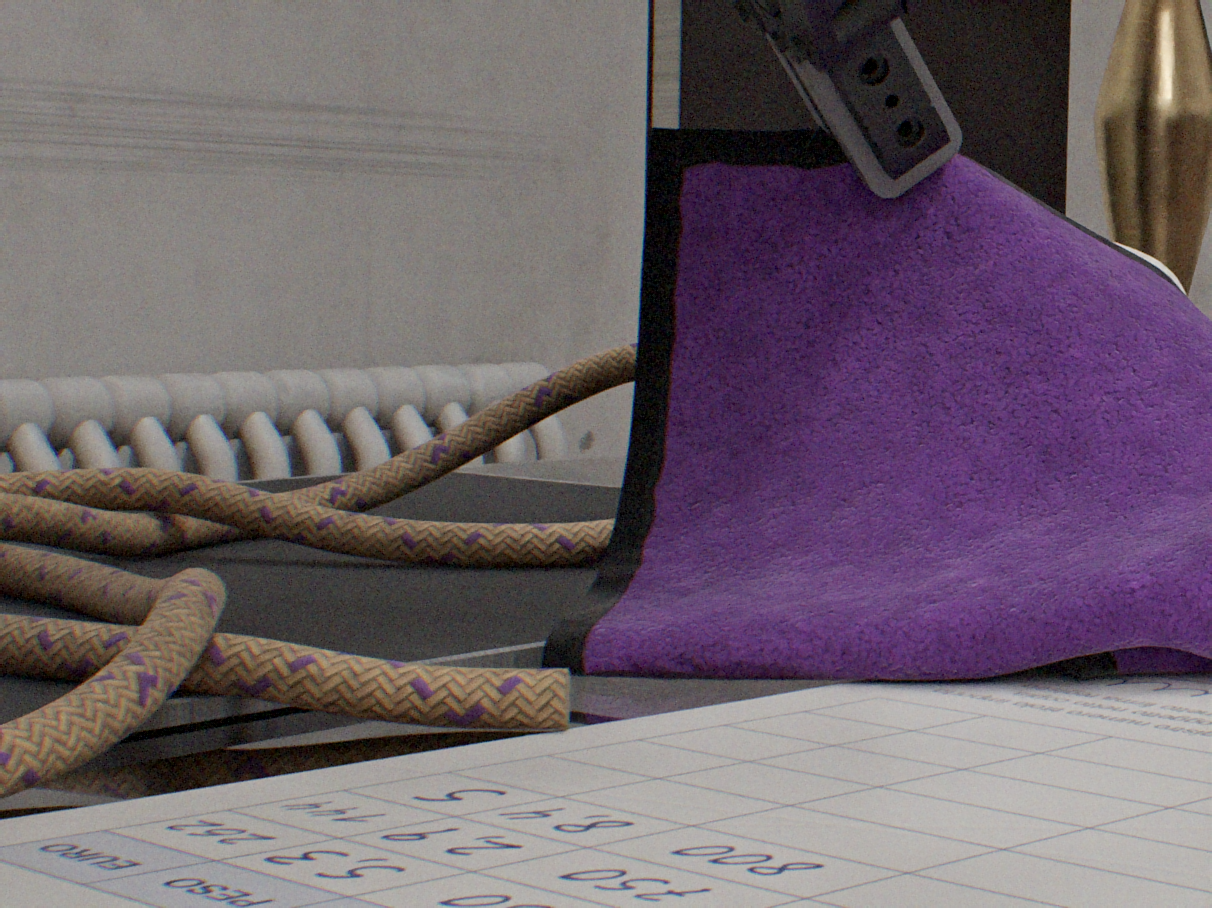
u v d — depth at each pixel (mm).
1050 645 483
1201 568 486
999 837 370
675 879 341
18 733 372
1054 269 547
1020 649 483
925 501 524
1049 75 932
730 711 460
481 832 364
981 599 490
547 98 2282
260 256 2033
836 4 482
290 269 2058
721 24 852
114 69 1914
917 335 544
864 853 358
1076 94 2667
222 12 1991
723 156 550
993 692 484
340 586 571
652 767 410
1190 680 496
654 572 519
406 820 369
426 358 2180
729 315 549
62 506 571
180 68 1962
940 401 537
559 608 548
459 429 696
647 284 550
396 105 2139
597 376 696
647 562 522
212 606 428
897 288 549
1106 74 1033
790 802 388
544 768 407
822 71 501
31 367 1869
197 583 431
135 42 1928
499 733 530
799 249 549
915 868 350
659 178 551
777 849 359
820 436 539
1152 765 423
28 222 1862
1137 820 383
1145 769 420
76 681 447
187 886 329
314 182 2073
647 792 392
